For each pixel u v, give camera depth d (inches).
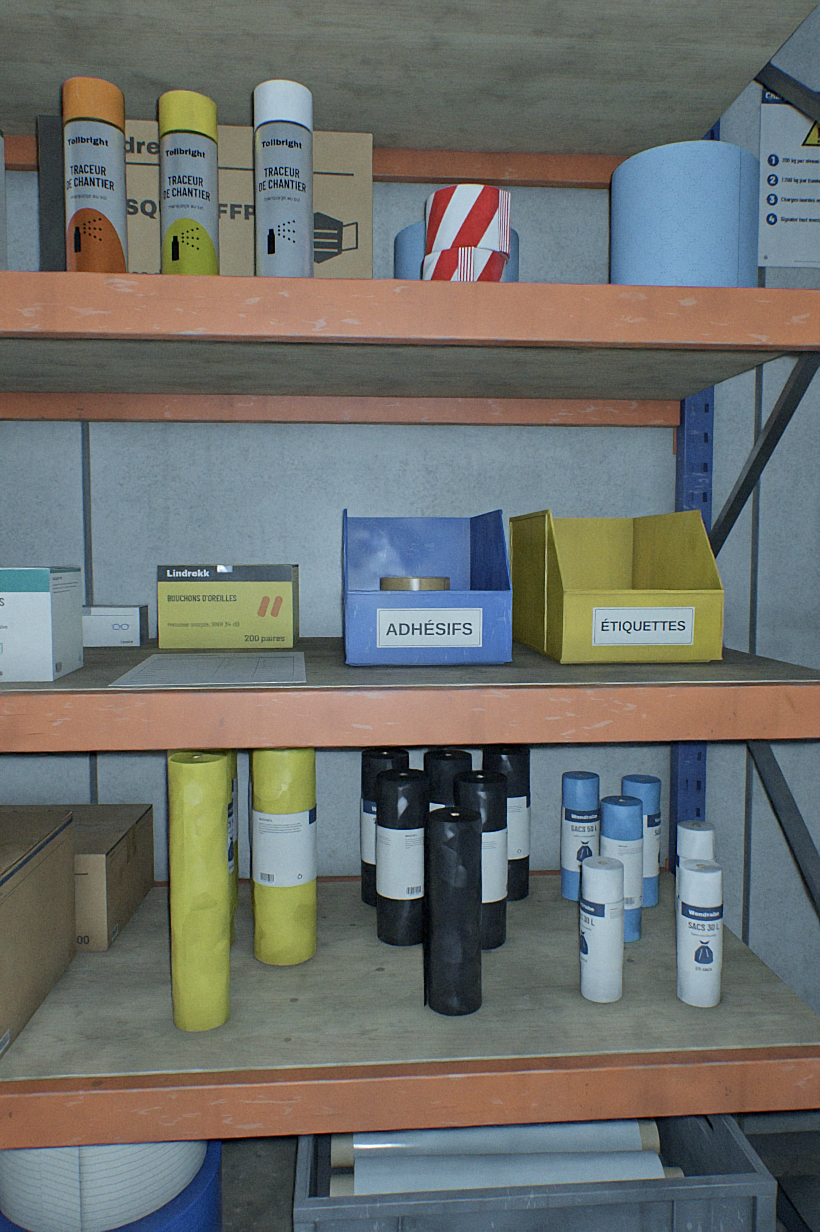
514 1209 42.00
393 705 36.00
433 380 51.79
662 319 35.81
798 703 37.30
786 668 42.33
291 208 37.80
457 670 41.70
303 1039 39.89
